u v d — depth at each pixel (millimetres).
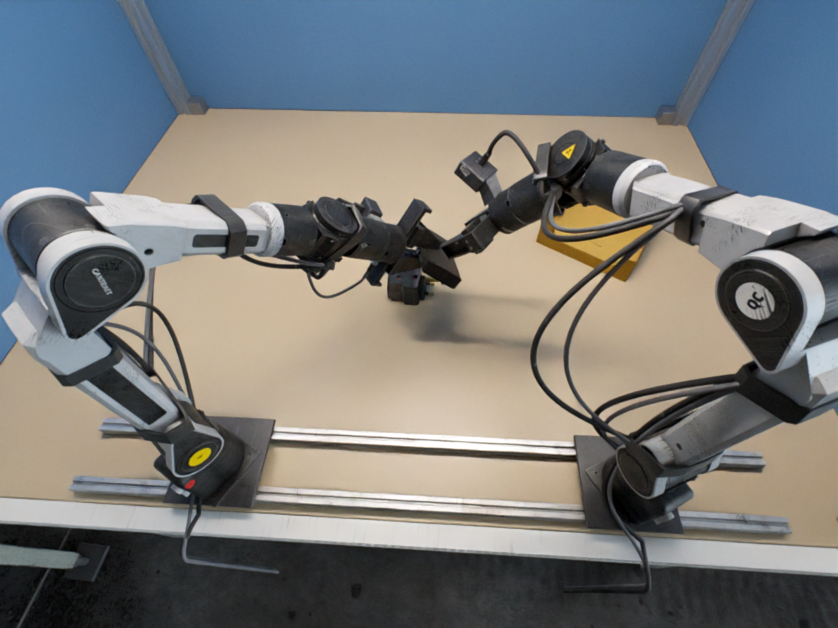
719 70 1008
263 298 818
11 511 607
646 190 371
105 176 952
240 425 646
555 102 1143
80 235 284
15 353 754
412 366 731
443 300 811
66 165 854
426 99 1156
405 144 1103
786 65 805
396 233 586
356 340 762
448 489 615
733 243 300
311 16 1003
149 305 495
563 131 1129
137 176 1038
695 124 1099
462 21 994
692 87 1052
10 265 752
